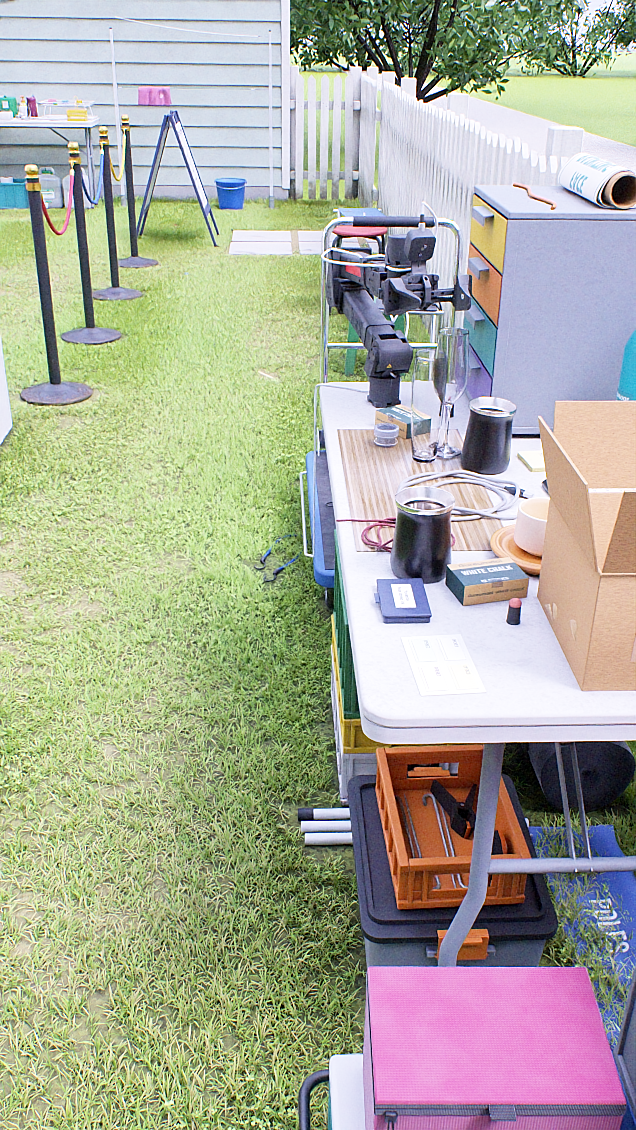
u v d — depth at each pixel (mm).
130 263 6673
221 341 5036
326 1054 1537
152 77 8724
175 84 8764
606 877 1851
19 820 1983
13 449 3729
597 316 1756
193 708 2304
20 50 8586
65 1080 1493
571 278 1724
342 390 2099
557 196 1830
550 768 1964
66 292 5977
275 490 3438
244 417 4019
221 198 8806
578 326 1763
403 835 1669
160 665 2452
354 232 5372
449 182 4445
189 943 1712
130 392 4350
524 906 1555
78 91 8752
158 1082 1483
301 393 4379
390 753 1726
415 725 1103
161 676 2435
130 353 4865
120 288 5912
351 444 1815
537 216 1673
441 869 1500
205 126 8930
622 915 1767
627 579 1074
